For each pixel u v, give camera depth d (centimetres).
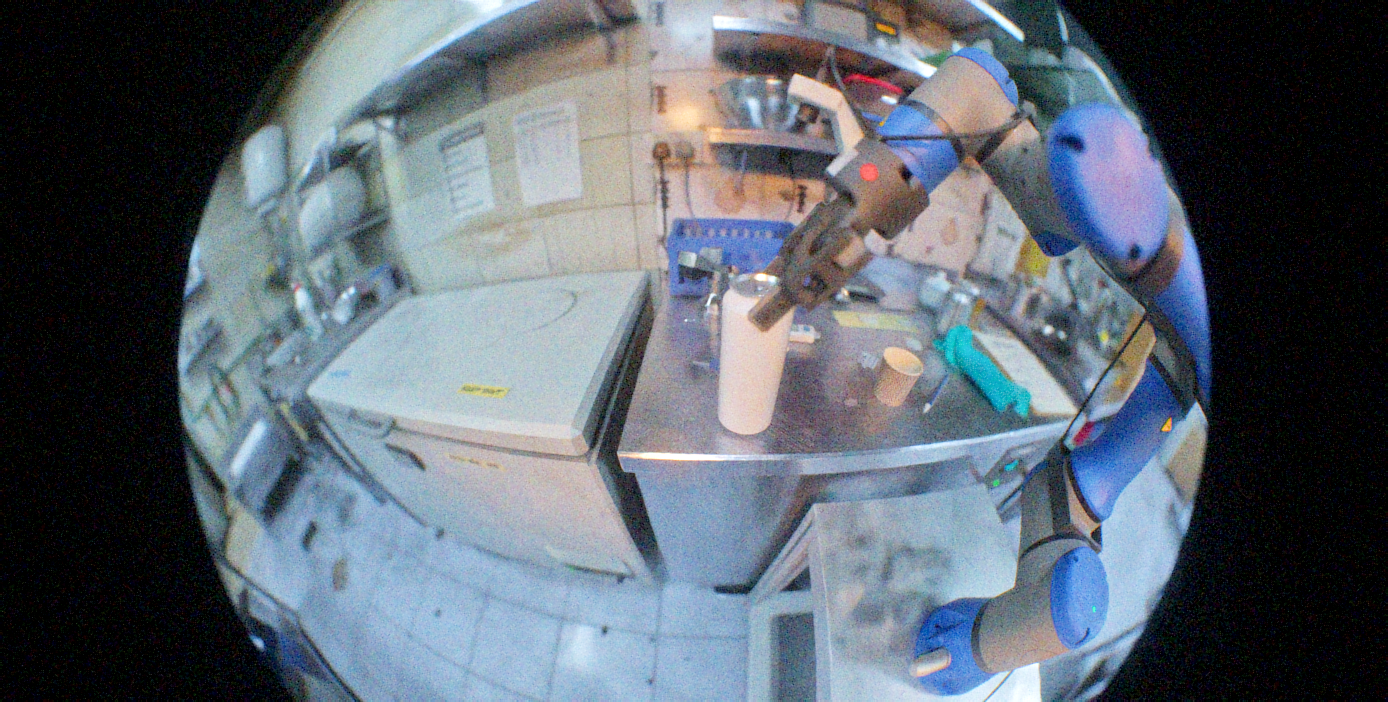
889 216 15.8
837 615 24.2
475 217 75.1
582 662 63.1
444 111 50.1
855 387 39.3
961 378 40.2
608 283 70.4
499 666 55.1
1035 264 61.7
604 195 74.0
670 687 58.9
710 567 63.9
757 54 45.4
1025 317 56.9
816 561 31.7
